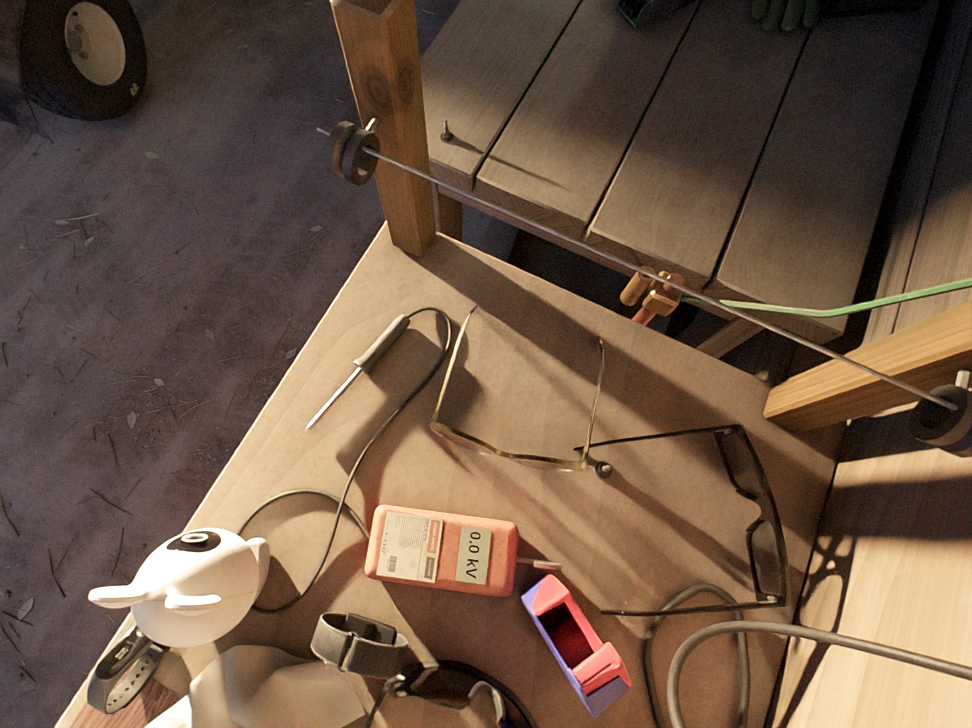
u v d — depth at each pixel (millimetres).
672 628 426
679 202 608
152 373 1432
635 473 467
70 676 1193
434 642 422
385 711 406
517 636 424
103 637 1220
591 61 679
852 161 628
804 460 471
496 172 621
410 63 330
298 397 488
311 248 1562
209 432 1379
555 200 609
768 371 745
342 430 478
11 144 1683
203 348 1456
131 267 1538
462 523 430
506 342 507
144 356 1448
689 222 599
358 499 458
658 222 599
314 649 376
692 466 469
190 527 450
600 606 431
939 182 559
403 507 440
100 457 1356
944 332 306
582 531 450
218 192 1626
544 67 675
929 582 328
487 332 511
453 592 434
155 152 1675
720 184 616
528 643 422
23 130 1701
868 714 325
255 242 1568
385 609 430
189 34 1842
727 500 459
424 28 1856
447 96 658
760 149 634
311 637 423
